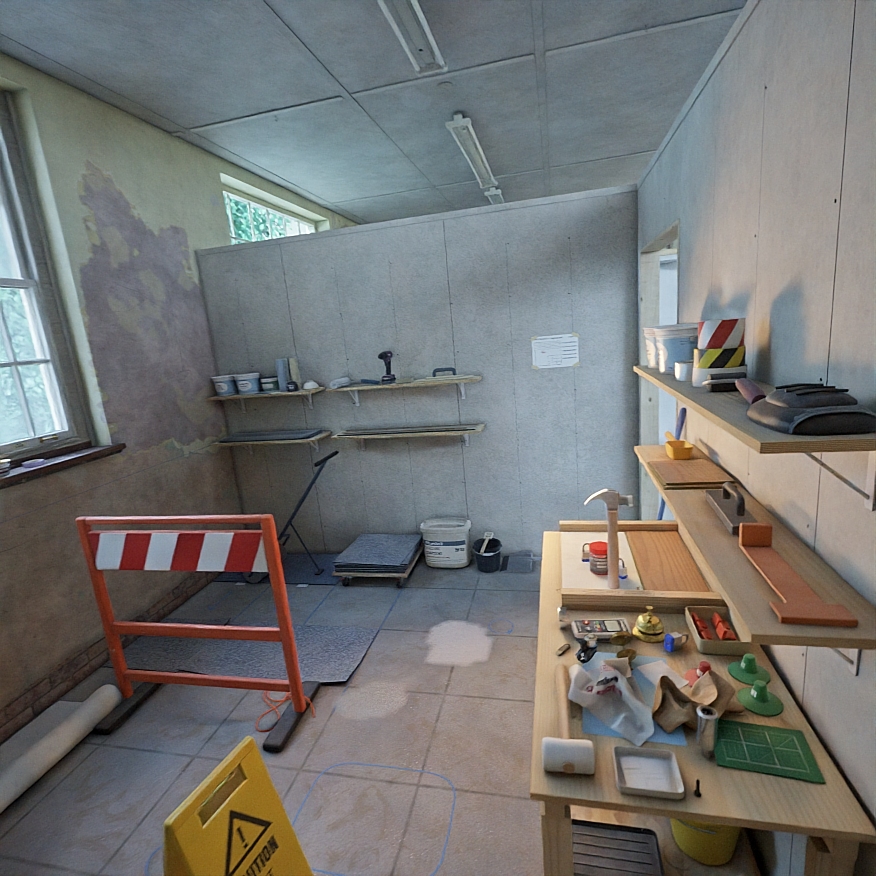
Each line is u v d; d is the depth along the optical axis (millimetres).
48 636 2634
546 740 1052
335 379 3809
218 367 4008
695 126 1826
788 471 1188
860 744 936
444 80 3230
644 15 2726
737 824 918
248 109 3370
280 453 4062
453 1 2457
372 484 3943
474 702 2371
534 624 2935
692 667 1308
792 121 1102
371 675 2628
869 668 899
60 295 2887
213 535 2225
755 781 982
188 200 3778
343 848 1754
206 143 3846
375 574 3476
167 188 3576
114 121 3159
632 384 3347
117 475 3082
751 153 1332
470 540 3867
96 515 2932
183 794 2025
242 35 2566
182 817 1270
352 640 2936
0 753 2331
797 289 1110
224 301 3865
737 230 1454
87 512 2878
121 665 2527
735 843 1424
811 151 1028
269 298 3777
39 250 2790
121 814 1963
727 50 1472
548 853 1083
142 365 3300
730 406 1047
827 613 846
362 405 3809
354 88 3223
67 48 2537
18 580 2500
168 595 3449
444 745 2143
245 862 1375
